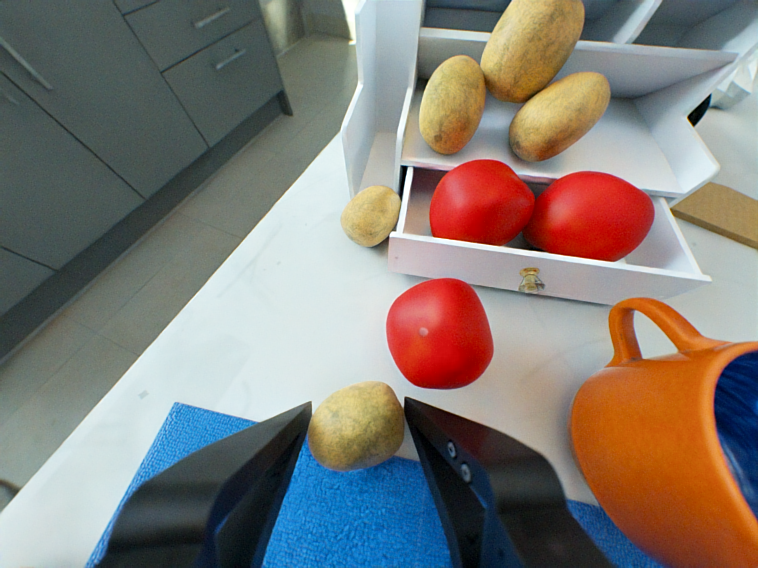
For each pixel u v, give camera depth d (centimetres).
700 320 17.7
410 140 18.0
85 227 87.2
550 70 13.5
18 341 86.9
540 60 13.0
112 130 84.4
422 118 15.1
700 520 7.9
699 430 8.1
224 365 15.8
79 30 71.0
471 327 11.0
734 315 18.0
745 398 12.2
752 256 20.4
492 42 13.4
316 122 153.3
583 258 14.1
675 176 16.6
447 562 11.8
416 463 13.5
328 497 12.8
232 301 17.9
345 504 12.7
